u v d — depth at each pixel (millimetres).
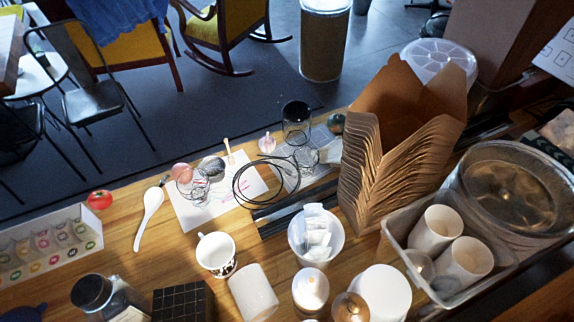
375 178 547
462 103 532
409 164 534
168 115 2593
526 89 958
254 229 792
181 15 2640
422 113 619
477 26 848
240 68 2981
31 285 717
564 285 689
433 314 640
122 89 2289
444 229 646
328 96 2712
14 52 1971
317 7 2382
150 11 2114
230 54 3134
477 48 877
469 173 691
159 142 2404
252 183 880
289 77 2875
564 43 902
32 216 2035
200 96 2736
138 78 2922
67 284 716
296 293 554
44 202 2087
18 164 2300
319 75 2772
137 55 2507
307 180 879
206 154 2332
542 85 987
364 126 499
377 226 739
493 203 641
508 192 657
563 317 650
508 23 767
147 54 2523
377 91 561
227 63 2740
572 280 696
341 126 957
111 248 769
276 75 2899
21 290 710
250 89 2780
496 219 572
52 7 2014
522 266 699
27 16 3149
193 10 2522
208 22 2681
